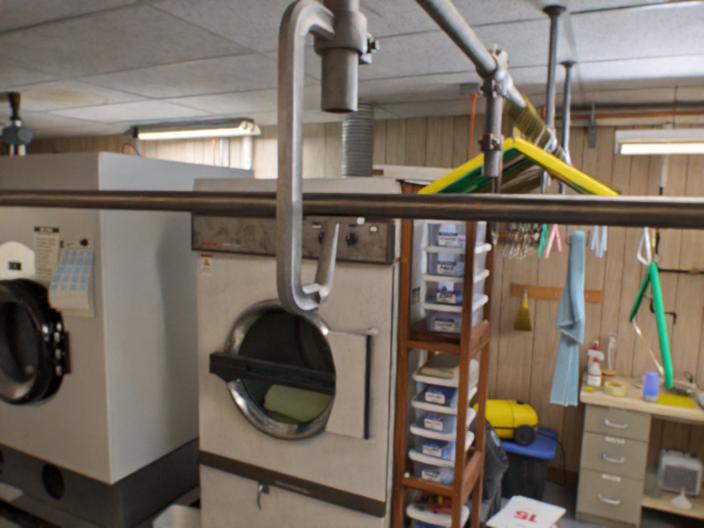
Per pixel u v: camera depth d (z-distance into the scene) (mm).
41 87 2948
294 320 3239
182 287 2948
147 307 2728
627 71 2341
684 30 1777
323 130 4068
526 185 1996
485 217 349
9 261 2750
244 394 2392
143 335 2716
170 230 2836
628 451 2917
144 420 2759
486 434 2709
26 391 2688
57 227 2574
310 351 3200
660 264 3165
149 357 2763
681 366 3165
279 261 338
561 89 2740
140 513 2777
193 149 4640
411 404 2171
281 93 326
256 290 2318
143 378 2735
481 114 3541
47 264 2617
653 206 307
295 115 334
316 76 2611
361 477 2177
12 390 2775
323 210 397
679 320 3148
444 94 2954
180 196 452
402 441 2150
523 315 3482
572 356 2352
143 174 2642
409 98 3093
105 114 3873
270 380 2230
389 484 2174
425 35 1933
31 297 2631
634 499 2925
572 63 2215
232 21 1825
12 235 2741
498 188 957
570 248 2314
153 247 2737
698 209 297
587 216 322
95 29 1927
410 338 2132
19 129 2777
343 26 368
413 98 3090
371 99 3153
